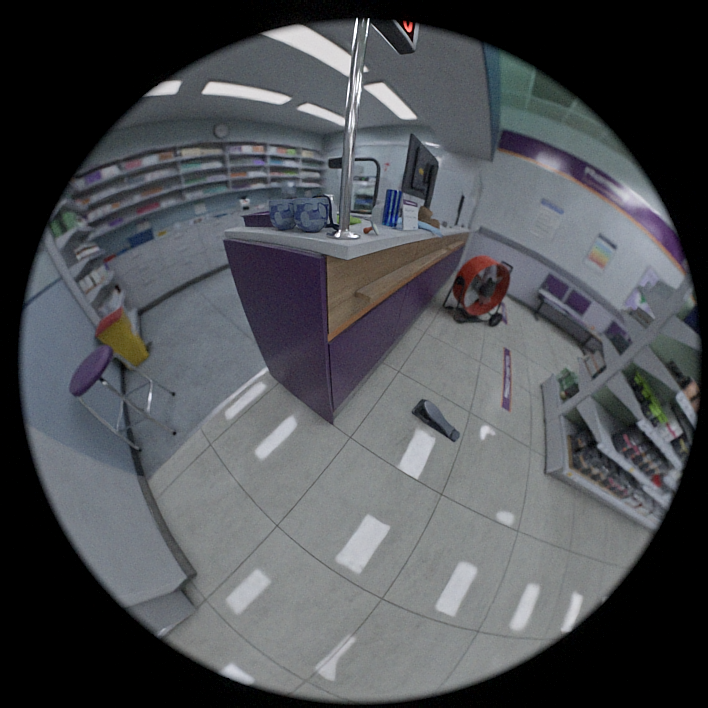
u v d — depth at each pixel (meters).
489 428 1.037
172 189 1.198
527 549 0.490
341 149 2.560
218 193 1.798
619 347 0.547
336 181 2.950
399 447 0.941
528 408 1.158
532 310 2.567
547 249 1.879
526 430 1.023
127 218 0.954
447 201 0.943
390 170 2.520
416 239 0.551
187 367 1.124
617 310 1.381
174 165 1.043
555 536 0.489
